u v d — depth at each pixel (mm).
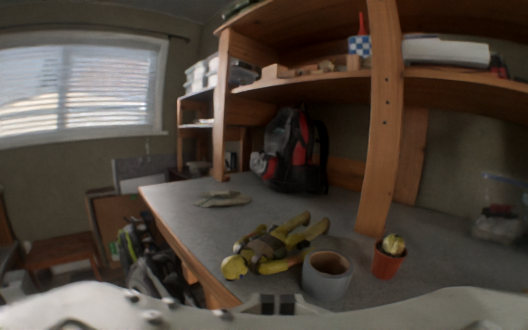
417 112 585
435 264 289
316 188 675
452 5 269
